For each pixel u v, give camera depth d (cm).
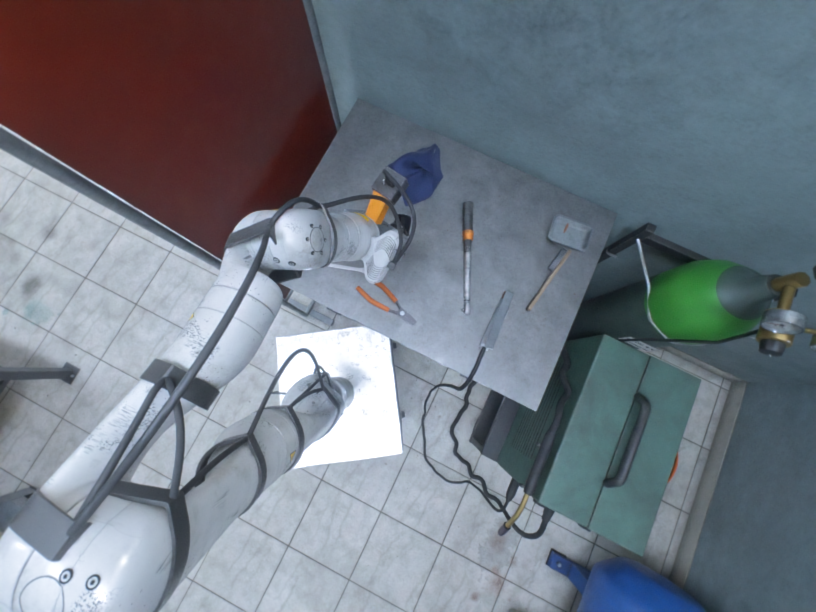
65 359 167.2
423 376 166.9
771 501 129.8
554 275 91.0
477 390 165.9
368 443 93.8
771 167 67.2
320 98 95.8
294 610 148.9
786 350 122.0
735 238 87.1
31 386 164.8
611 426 92.3
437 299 91.2
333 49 91.5
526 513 156.4
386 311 89.8
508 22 65.2
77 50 42.5
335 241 43.9
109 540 23.2
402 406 164.3
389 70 89.3
